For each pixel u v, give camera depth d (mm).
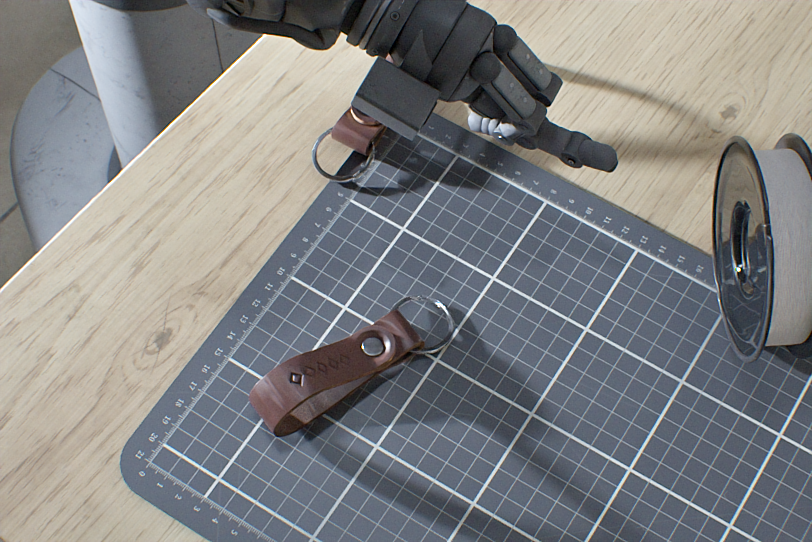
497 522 620
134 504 625
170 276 681
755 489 627
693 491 627
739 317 642
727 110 729
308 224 692
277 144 717
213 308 673
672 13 759
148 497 625
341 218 694
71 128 1368
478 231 691
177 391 650
